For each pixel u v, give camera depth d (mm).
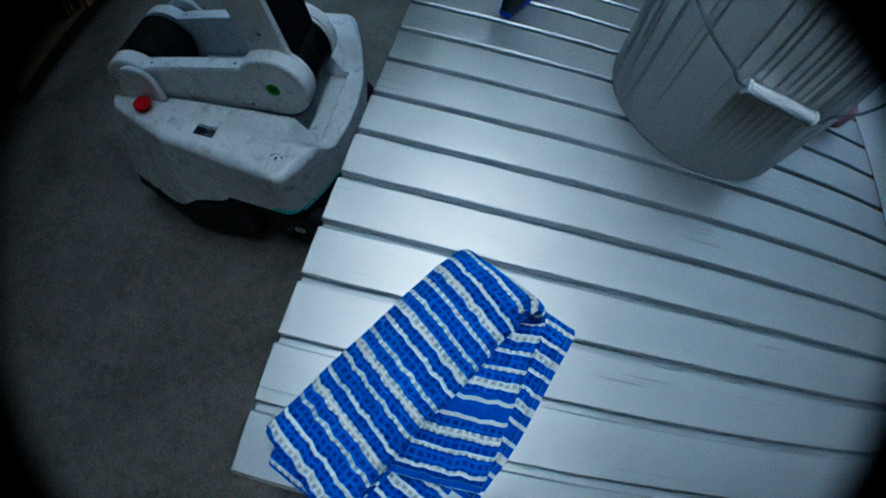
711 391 394
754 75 359
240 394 1007
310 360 366
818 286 457
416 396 330
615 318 413
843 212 509
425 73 509
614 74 537
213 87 842
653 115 478
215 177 893
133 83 820
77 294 1045
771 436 382
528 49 547
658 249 450
